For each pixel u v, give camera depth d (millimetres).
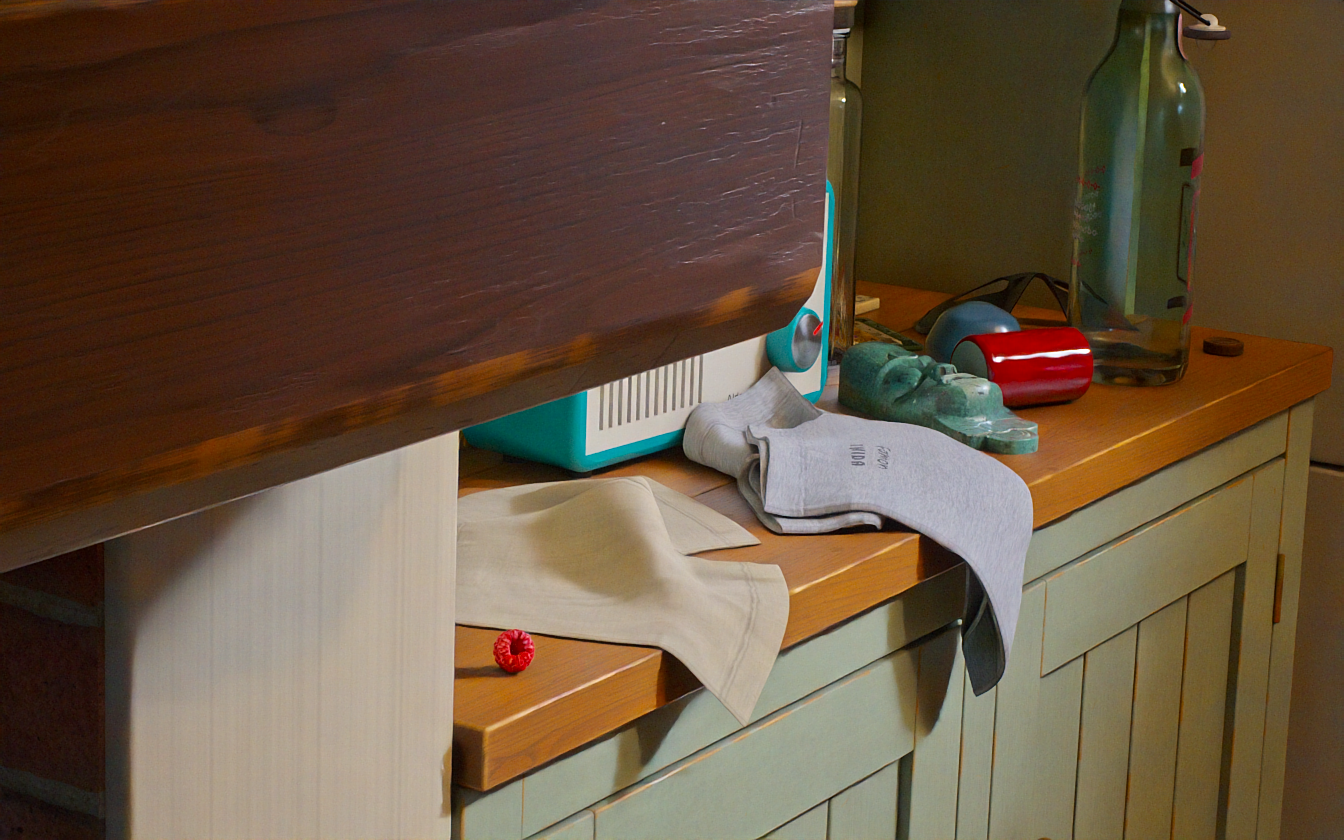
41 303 916
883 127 2503
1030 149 2436
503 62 1096
